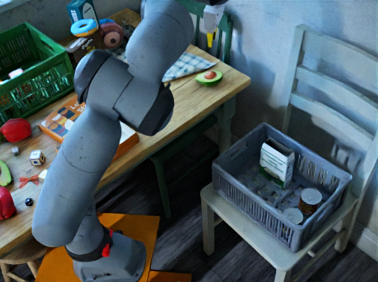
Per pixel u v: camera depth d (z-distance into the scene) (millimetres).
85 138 790
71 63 1496
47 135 1372
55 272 1230
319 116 1448
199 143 2304
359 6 1195
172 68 1572
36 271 1461
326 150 1646
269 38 1548
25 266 1866
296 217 1311
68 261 1252
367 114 1279
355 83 1356
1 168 1243
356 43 1270
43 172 1217
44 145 1341
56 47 1447
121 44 1710
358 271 1735
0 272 1855
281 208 1429
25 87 1372
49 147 1333
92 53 812
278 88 1664
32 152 1276
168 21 822
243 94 1871
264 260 1800
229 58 1663
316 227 1347
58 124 1370
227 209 1457
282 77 1610
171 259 1836
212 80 1441
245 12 1571
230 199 1456
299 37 1337
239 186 1336
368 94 1340
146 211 2020
